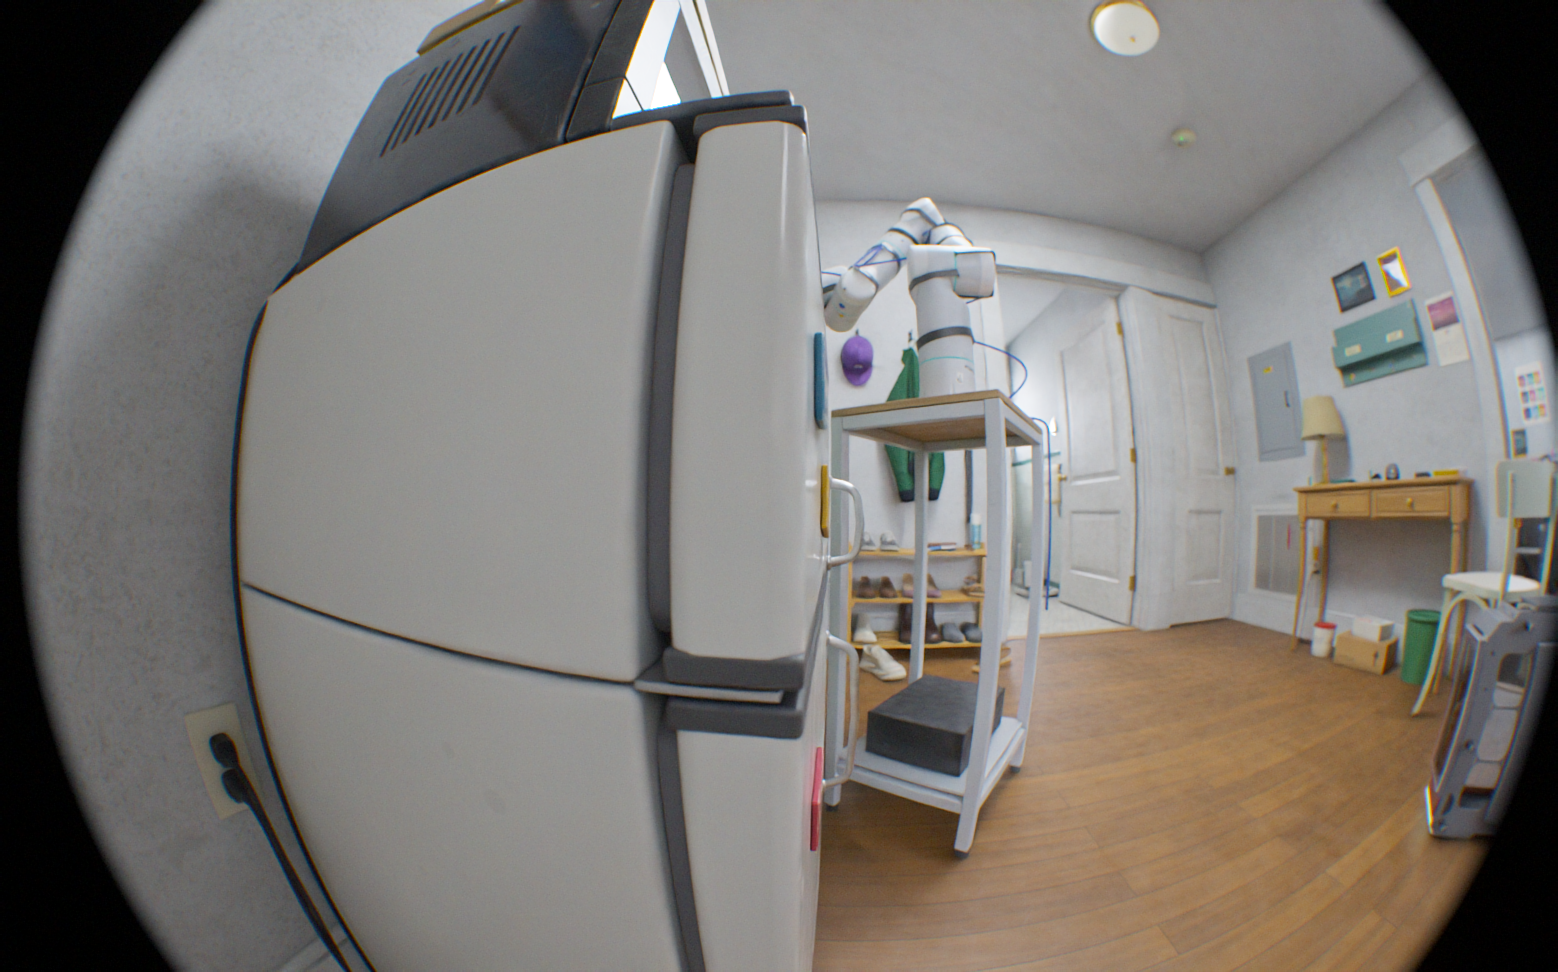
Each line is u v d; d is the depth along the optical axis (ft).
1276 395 5.555
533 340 0.572
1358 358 3.283
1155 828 2.098
